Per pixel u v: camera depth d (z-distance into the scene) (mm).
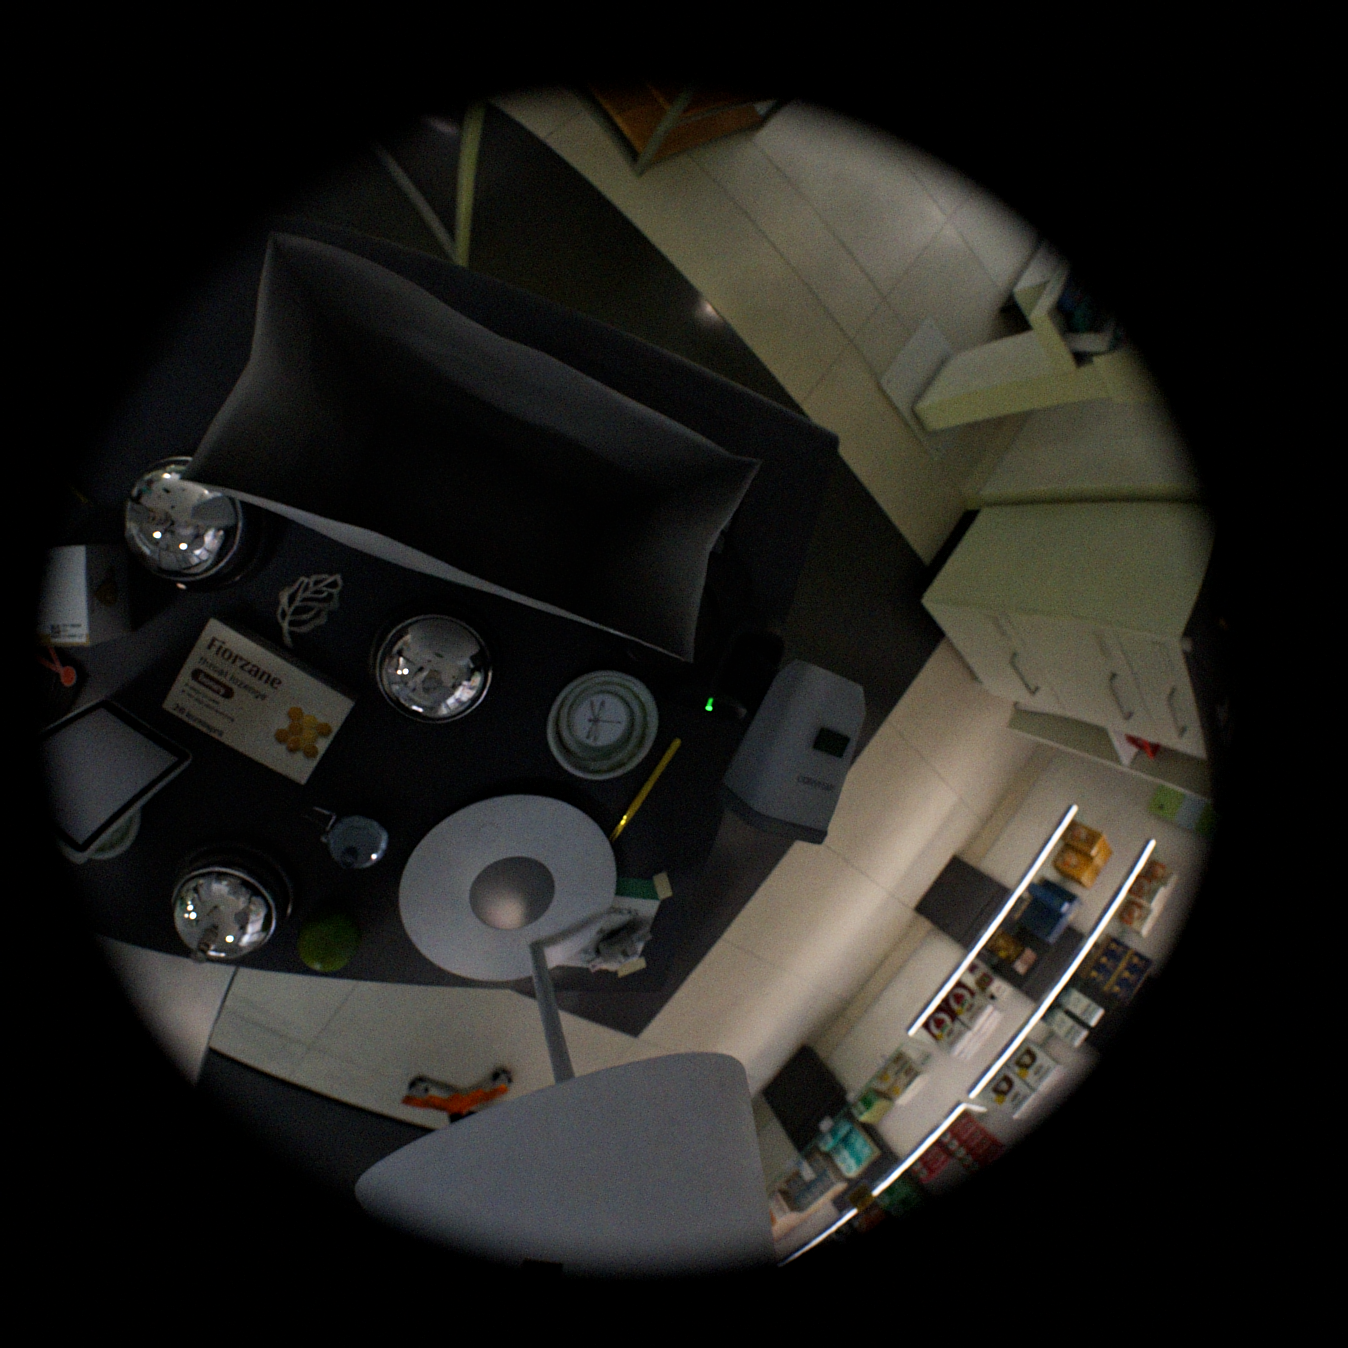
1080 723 1871
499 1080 1639
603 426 226
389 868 428
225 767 371
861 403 1576
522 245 1193
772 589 483
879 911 2113
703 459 212
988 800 2188
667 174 1249
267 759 359
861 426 1593
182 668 328
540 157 1148
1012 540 1535
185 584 318
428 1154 164
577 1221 149
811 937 2016
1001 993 1625
